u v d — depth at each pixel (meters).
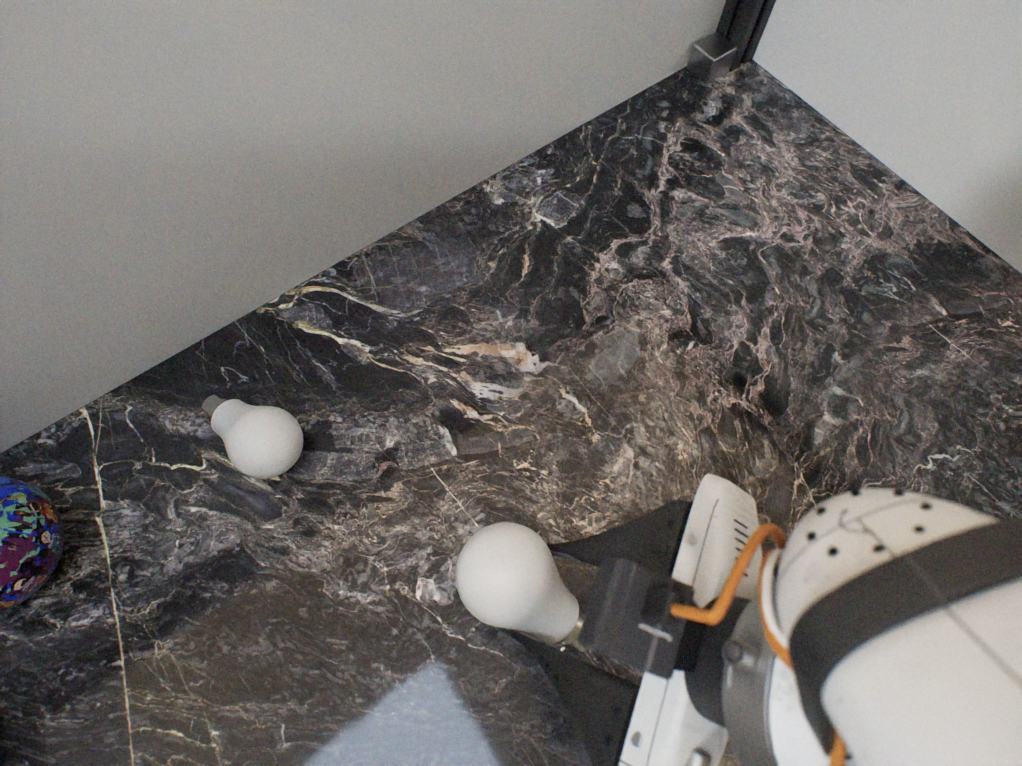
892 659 0.154
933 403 0.617
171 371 0.604
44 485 0.555
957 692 0.138
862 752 0.151
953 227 0.710
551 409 0.601
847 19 0.688
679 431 0.596
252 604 0.520
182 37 0.402
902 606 0.159
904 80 0.674
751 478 0.579
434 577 0.533
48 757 0.470
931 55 0.639
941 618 0.156
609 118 0.762
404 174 0.626
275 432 0.525
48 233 0.442
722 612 0.214
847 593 0.169
